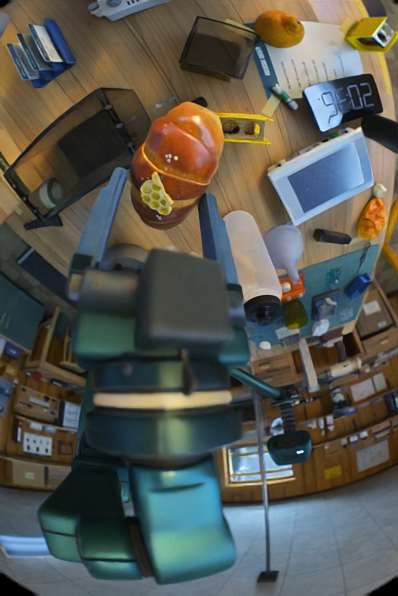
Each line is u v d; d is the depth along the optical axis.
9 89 0.134
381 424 1.438
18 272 1.656
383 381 1.809
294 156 0.300
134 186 0.155
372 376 1.923
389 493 0.662
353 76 0.151
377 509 0.548
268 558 0.392
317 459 1.681
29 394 1.751
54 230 0.403
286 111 0.248
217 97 0.236
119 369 0.066
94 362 0.073
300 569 0.281
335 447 1.564
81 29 0.097
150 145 0.126
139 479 0.054
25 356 1.905
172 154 0.124
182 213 0.173
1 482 0.804
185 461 0.062
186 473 0.058
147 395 0.062
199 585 0.278
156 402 0.061
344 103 0.197
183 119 0.113
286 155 0.314
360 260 0.522
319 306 0.678
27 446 1.391
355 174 0.293
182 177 0.139
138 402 0.061
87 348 0.068
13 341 1.542
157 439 0.052
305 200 0.348
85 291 0.078
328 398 2.062
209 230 0.153
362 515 0.585
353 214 0.407
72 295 0.085
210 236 0.151
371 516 0.506
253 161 0.326
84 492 0.075
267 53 0.167
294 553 0.466
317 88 0.187
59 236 0.418
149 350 0.072
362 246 0.487
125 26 0.116
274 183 0.324
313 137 0.279
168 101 0.234
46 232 0.403
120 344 0.074
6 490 0.756
